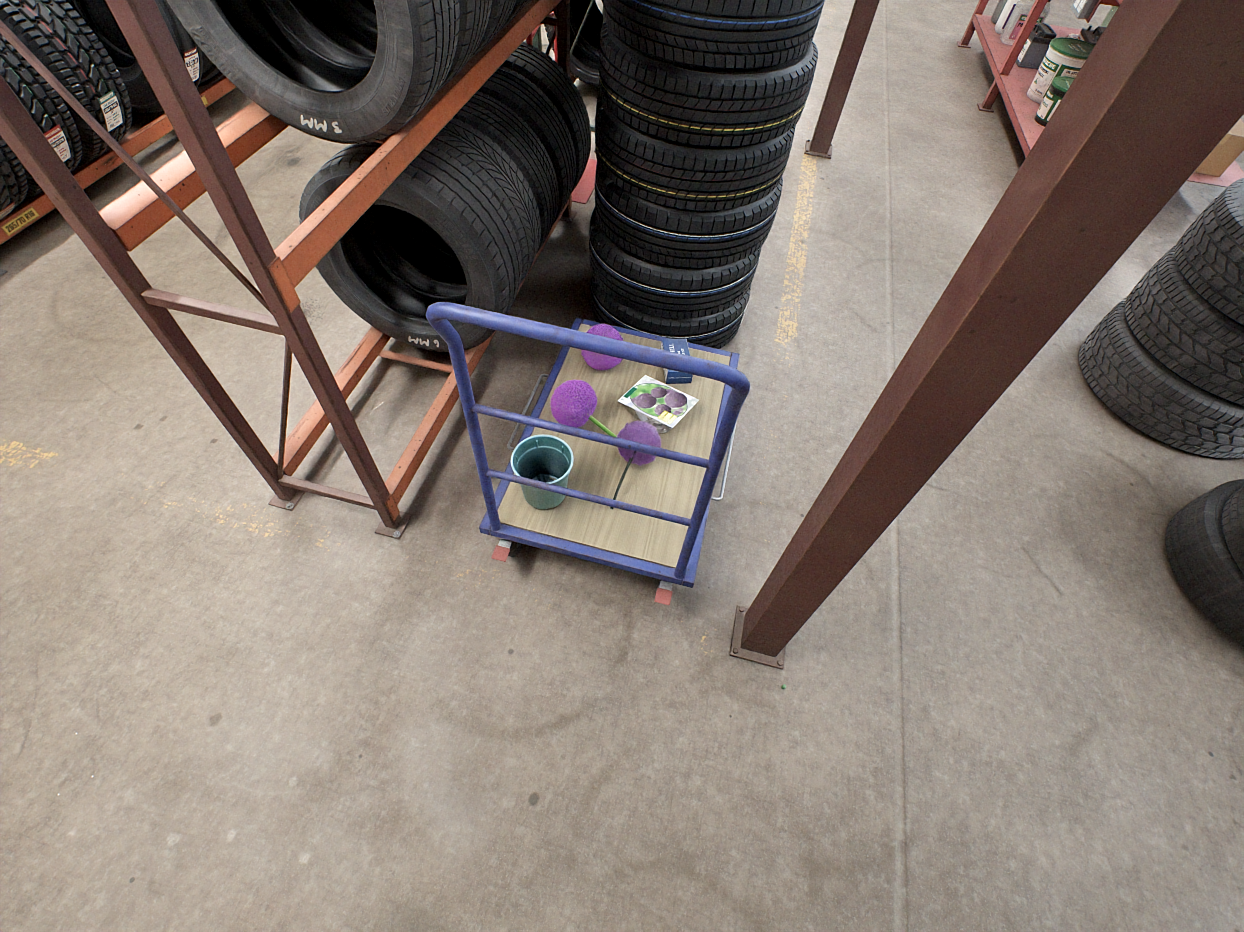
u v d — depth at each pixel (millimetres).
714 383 1974
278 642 1579
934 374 762
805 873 1356
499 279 1777
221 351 2166
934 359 749
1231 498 1779
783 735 1525
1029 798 1477
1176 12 448
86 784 1366
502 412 1195
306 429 1822
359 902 1274
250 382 2090
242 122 1340
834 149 3347
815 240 2817
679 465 1770
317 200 1689
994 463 2094
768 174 1754
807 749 1509
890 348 2409
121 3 725
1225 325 1895
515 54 2130
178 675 1515
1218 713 1631
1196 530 1814
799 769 1481
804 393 2232
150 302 1204
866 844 1397
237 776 1395
